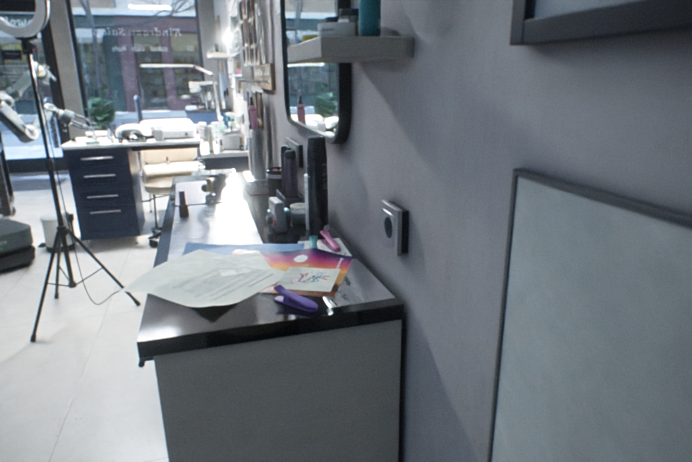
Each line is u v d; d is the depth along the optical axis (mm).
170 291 953
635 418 414
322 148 1198
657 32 362
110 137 3502
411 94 809
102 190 3571
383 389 942
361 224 1142
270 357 857
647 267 389
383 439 977
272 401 883
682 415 371
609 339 434
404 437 997
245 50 2562
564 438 504
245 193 1758
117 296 2872
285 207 1505
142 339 781
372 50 766
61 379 2083
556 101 484
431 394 846
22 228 3297
